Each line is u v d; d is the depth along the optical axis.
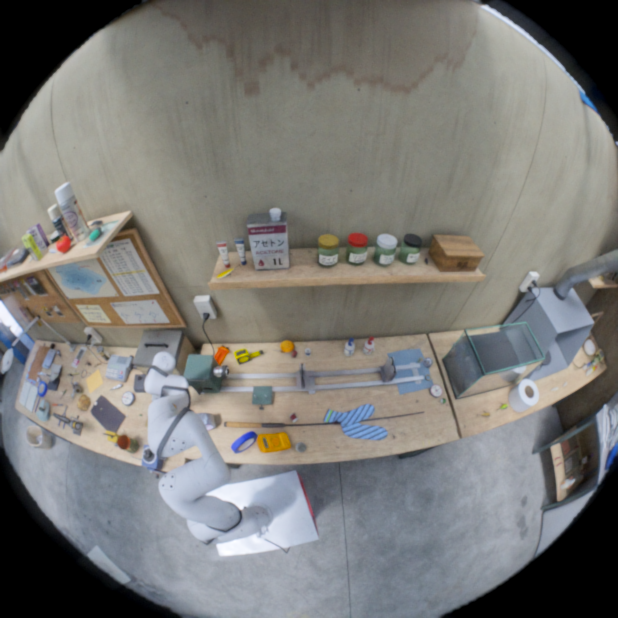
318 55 0.425
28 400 0.904
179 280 0.954
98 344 1.310
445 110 0.519
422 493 1.337
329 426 1.013
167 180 0.644
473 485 1.307
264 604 0.737
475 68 0.397
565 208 0.709
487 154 0.605
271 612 0.675
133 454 0.896
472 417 0.991
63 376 1.117
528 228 0.813
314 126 0.574
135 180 0.621
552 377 1.065
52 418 0.898
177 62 0.387
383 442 0.954
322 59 0.434
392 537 1.134
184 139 0.560
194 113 0.510
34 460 1.010
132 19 0.194
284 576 0.946
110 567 0.531
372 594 0.799
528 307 1.049
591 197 0.625
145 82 0.404
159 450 0.424
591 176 0.542
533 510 0.962
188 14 0.271
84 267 0.825
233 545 0.642
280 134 0.586
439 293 1.100
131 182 0.623
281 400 1.096
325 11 0.323
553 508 0.786
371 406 1.068
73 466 1.209
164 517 1.154
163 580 0.715
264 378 1.164
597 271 0.692
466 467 1.419
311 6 0.310
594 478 0.529
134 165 0.584
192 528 0.423
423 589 0.748
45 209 0.589
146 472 1.376
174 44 0.340
